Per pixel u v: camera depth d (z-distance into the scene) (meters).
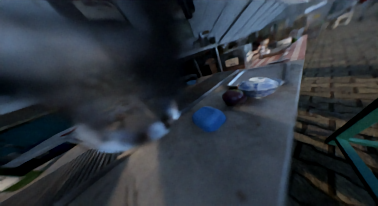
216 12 2.698
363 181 0.335
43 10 0.966
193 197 0.119
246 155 0.140
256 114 0.208
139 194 0.146
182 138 0.226
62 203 0.172
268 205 0.092
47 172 0.319
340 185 0.392
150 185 0.152
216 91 0.428
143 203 0.133
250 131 0.175
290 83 0.269
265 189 0.102
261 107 0.223
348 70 1.022
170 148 0.210
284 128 0.156
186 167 0.157
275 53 0.748
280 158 0.122
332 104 0.735
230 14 3.183
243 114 0.223
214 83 0.491
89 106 0.080
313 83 1.043
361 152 0.453
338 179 0.407
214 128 0.205
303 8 6.761
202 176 0.136
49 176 0.258
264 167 0.120
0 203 0.228
